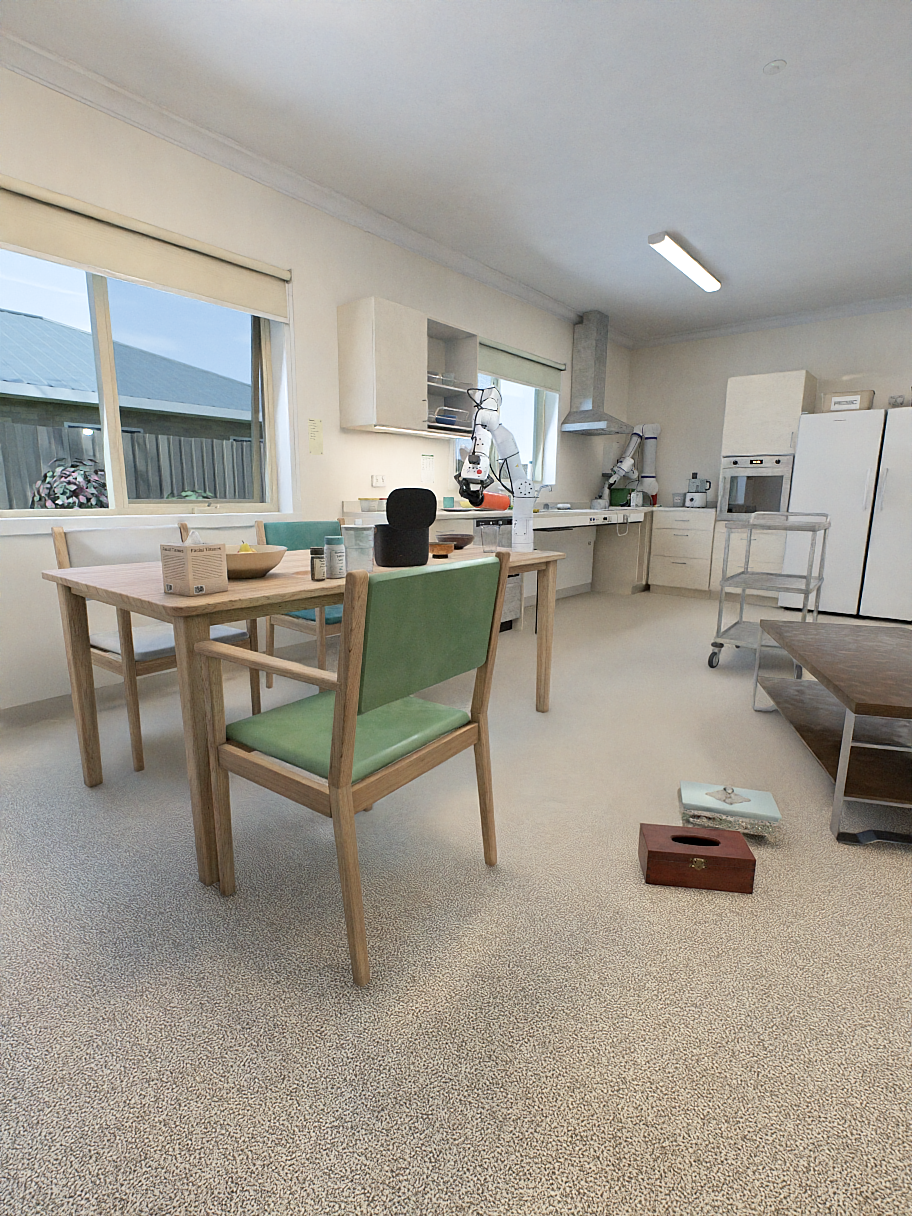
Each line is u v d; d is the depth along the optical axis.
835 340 5.415
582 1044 1.118
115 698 2.882
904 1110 1.003
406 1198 0.872
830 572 5.111
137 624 2.921
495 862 1.653
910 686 1.838
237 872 1.615
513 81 2.458
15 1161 0.915
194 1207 0.858
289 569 2.025
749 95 2.531
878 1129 0.972
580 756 2.351
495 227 3.803
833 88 2.483
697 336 6.143
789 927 1.427
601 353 5.635
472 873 1.620
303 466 3.537
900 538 4.769
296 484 3.486
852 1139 0.957
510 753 2.373
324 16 2.131
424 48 2.280
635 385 6.642
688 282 4.752
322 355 3.539
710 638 4.321
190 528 3.062
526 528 2.676
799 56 2.304
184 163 2.813
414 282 4.024
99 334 2.741
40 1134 0.954
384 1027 1.150
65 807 1.939
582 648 4.008
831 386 5.483
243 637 2.457
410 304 4.022
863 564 4.968
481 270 4.465
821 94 2.521
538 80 2.450
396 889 1.552
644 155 2.984
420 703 1.625
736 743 2.488
